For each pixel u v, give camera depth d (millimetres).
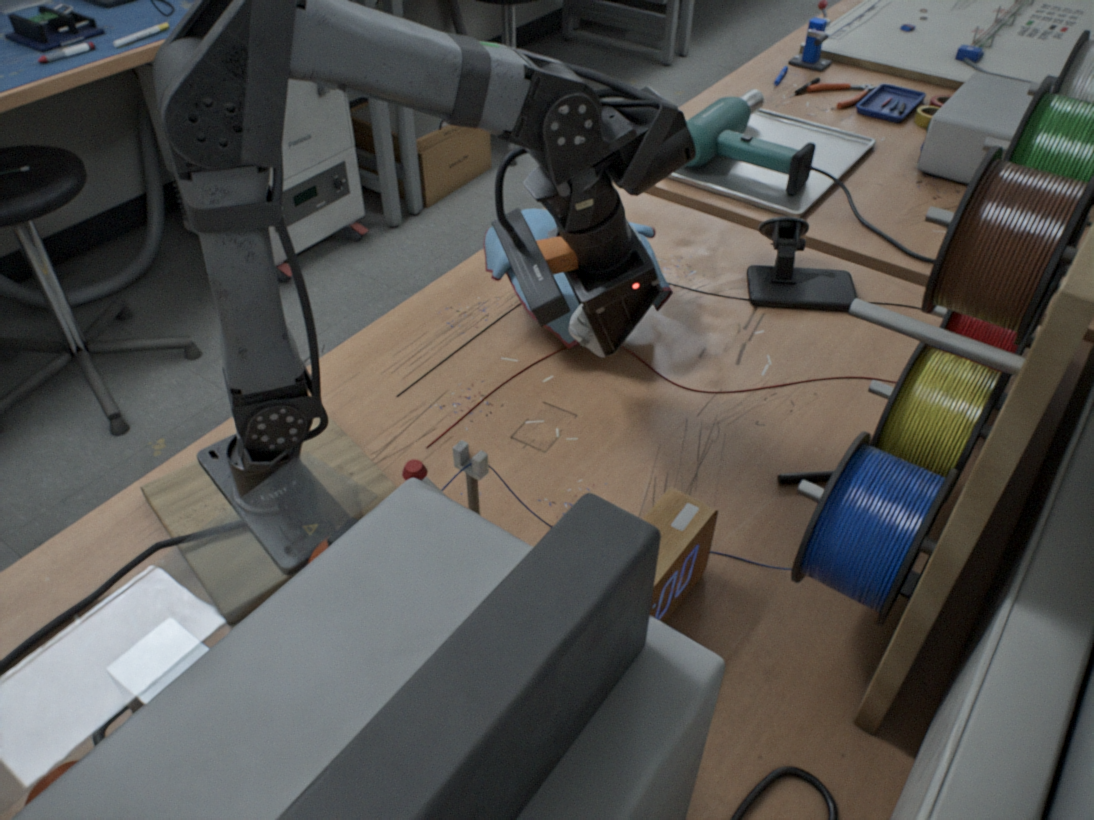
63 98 2519
